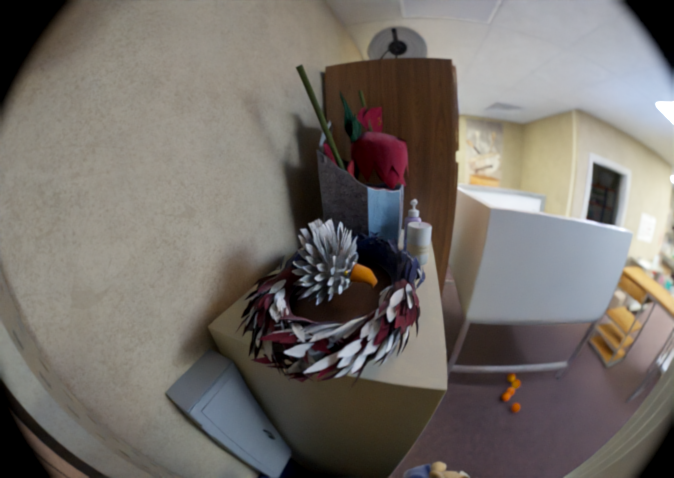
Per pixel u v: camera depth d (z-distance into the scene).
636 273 0.826
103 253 0.197
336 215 0.709
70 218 0.135
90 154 0.149
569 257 0.845
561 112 1.585
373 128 0.770
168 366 0.305
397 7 0.730
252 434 0.420
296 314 0.420
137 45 0.142
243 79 0.419
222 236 0.460
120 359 0.206
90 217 0.170
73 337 0.128
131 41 0.126
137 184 0.245
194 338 0.380
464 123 3.193
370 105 0.817
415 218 0.666
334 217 0.714
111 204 0.204
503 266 1.014
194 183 0.365
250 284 0.570
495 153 3.197
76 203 0.142
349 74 0.781
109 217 0.203
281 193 0.680
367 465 0.503
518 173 3.163
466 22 0.733
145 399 0.233
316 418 0.405
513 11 0.459
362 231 0.707
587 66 0.509
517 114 2.357
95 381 0.146
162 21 0.154
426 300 0.464
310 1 0.567
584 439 0.498
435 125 0.771
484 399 1.252
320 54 0.770
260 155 0.553
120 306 0.224
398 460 0.420
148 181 0.265
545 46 0.616
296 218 0.791
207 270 0.422
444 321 2.217
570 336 1.527
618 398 0.544
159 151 0.272
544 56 0.733
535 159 2.569
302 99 0.710
